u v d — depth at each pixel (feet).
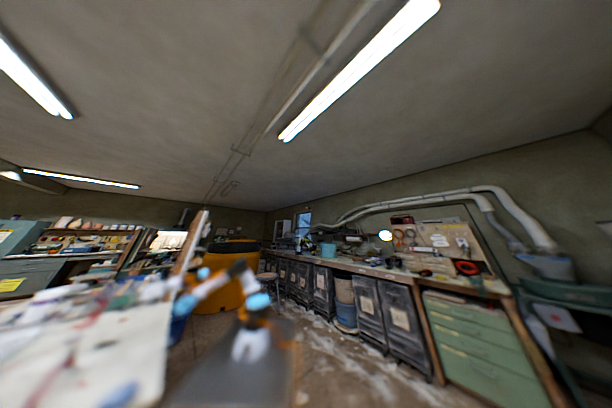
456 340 3.306
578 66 2.682
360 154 5.637
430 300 3.825
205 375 1.409
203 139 4.848
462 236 4.446
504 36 2.293
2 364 1.556
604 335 2.760
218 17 2.125
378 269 4.803
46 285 7.650
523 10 2.029
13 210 8.476
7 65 2.600
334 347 4.277
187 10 2.061
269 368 1.490
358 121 4.020
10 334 2.016
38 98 3.205
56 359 1.624
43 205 9.151
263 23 2.180
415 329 3.676
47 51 2.543
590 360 3.228
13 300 7.032
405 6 1.936
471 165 5.766
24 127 4.383
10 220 7.737
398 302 4.125
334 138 4.730
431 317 3.712
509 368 2.747
